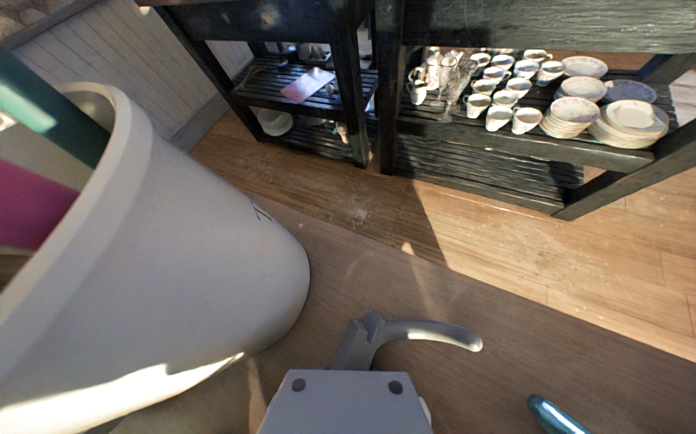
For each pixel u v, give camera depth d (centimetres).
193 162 8.6
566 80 77.5
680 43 44.3
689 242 89.6
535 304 14.4
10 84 6.2
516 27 52.6
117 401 6.1
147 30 140.2
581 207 91.1
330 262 18.5
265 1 73.4
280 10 73.8
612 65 143.4
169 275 6.1
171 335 6.5
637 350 12.5
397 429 6.5
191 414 15.1
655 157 64.3
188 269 6.6
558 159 76.9
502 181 109.0
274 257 11.6
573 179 101.6
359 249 18.5
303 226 20.7
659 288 84.4
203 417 14.8
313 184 142.4
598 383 12.1
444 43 62.0
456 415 12.6
